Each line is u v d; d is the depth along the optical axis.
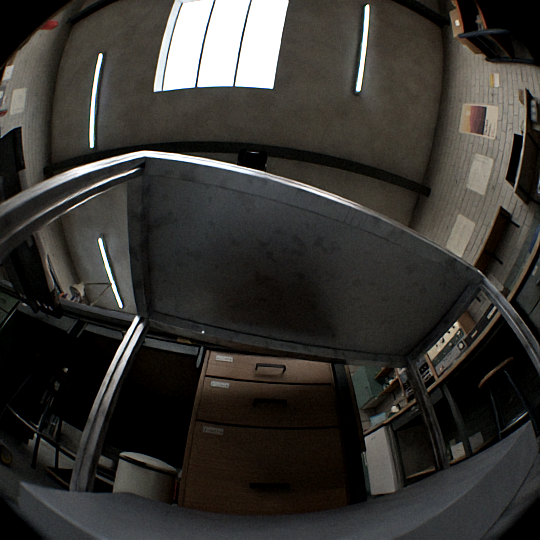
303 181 2.357
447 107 1.432
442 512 0.058
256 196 0.404
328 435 0.529
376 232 0.402
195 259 0.488
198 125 1.943
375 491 1.327
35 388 0.677
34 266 0.469
